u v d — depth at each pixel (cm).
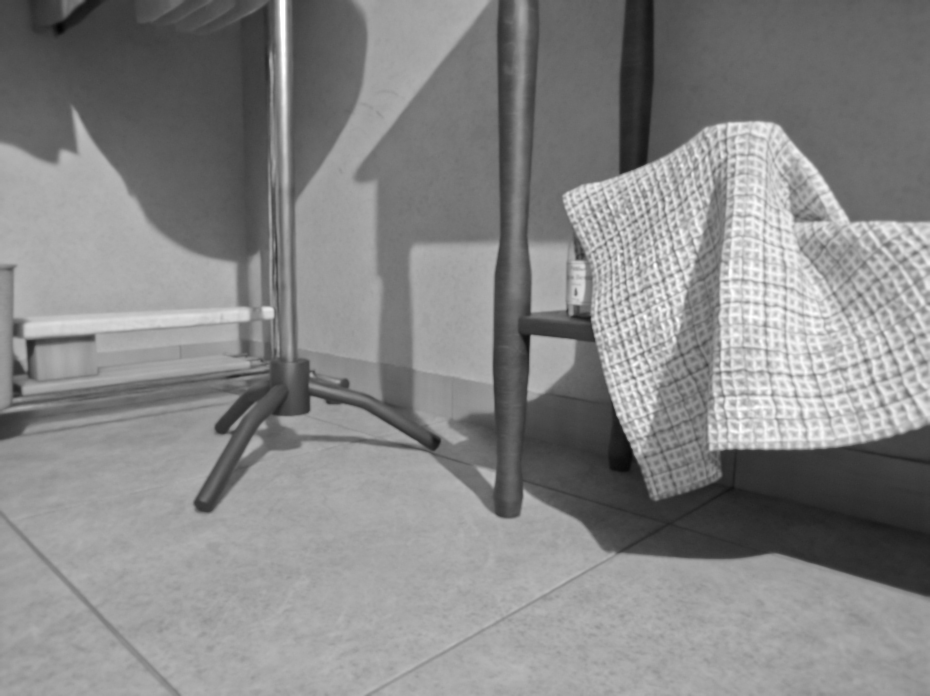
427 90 116.5
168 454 95.8
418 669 47.0
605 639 51.0
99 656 47.9
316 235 142.5
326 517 73.9
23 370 130.6
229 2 118.3
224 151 155.8
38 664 46.8
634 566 63.1
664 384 59.9
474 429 111.7
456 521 73.2
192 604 55.2
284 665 47.2
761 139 55.8
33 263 130.7
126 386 114.0
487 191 109.4
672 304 59.3
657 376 60.2
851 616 54.5
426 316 121.8
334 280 139.6
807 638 51.3
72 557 63.2
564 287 100.9
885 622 53.6
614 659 48.4
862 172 72.9
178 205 149.6
